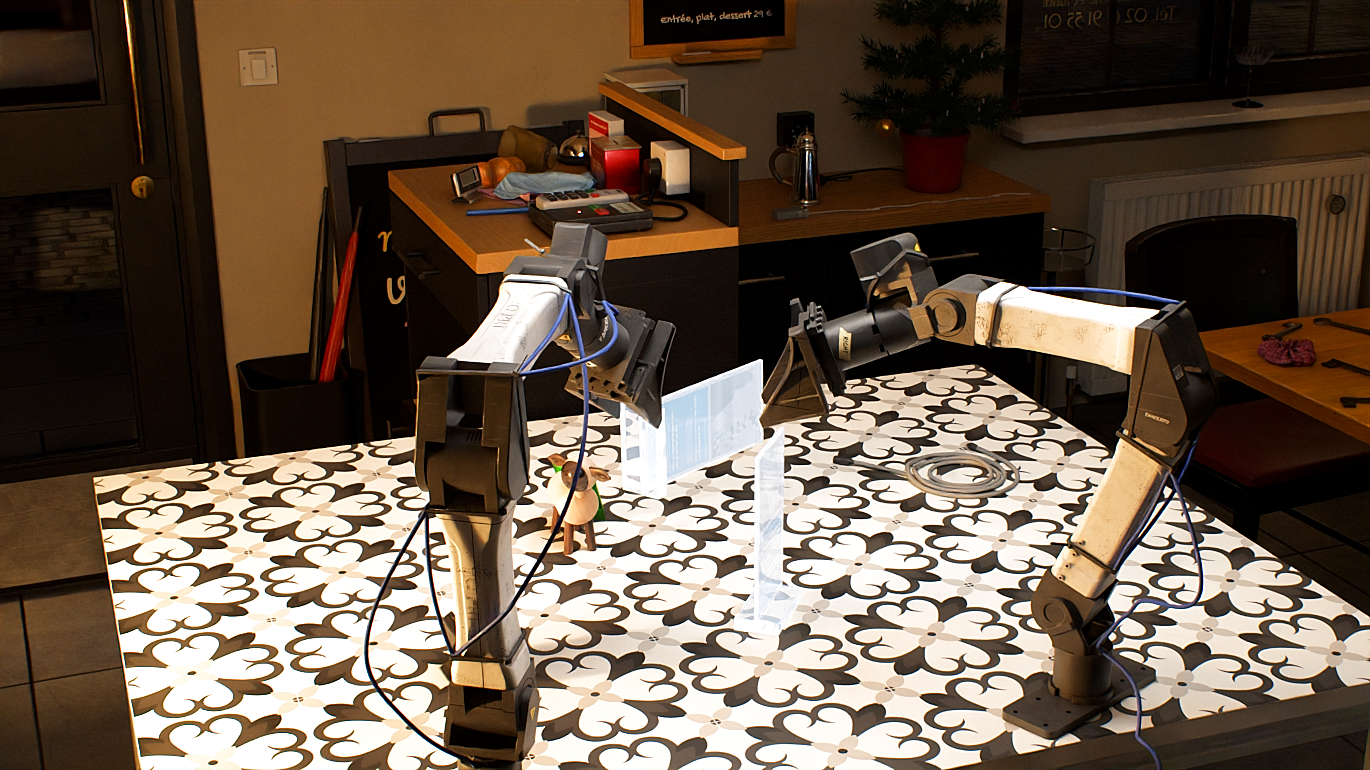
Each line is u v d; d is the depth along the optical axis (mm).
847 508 2575
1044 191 4989
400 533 2502
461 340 3823
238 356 4325
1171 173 5061
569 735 2008
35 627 4149
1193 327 1920
